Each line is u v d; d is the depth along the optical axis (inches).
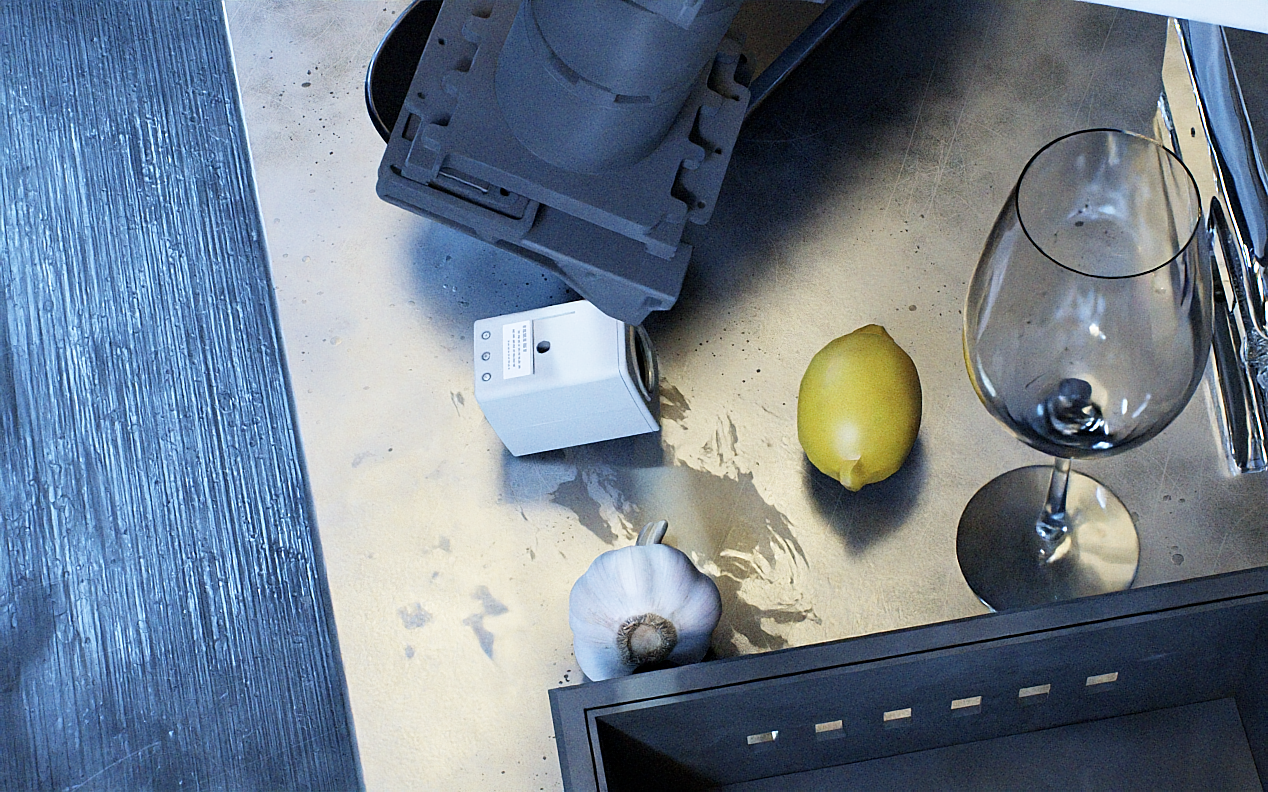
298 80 44.76
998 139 43.40
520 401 39.20
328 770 74.91
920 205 42.80
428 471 40.70
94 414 81.42
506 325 39.61
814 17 44.86
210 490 79.82
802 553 39.62
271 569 78.33
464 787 37.97
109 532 79.25
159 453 80.58
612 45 28.58
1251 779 37.24
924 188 42.97
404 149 31.79
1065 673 36.58
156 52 88.68
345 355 41.87
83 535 79.24
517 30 30.36
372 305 42.33
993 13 44.76
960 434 40.57
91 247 84.68
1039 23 44.60
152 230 84.90
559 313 39.44
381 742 38.39
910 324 41.64
